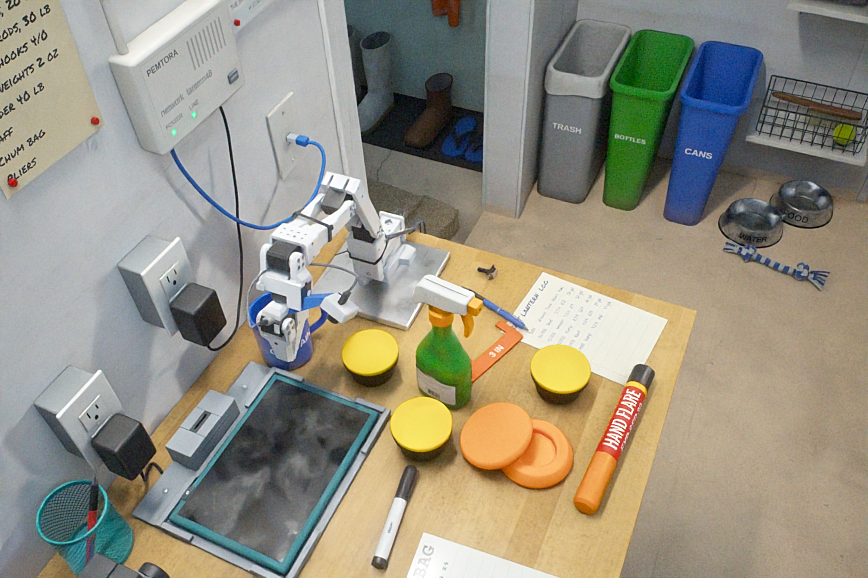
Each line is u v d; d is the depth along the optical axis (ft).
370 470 3.275
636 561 5.965
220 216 3.469
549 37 7.857
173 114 2.822
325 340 3.791
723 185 9.031
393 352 3.495
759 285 7.909
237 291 3.777
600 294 3.920
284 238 3.001
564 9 8.086
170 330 3.114
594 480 3.087
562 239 8.521
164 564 3.031
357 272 3.875
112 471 2.971
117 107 2.721
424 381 3.418
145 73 2.635
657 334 3.722
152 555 3.059
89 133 2.627
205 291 3.079
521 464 3.183
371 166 9.603
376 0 9.691
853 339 7.371
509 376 3.588
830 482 6.349
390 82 10.205
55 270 2.673
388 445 3.356
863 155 7.641
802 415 6.811
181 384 3.572
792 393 6.976
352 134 4.347
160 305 3.009
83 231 2.741
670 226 8.585
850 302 7.696
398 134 10.018
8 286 2.506
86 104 2.578
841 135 7.614
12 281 2.515
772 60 8.068
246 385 3.596
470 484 3.209
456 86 10.056
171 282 3.019
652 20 8.337
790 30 7.776
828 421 6.755
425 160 9.641
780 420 6.786
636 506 3.113
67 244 2.690
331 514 3.125
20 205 2.458
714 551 5.993
